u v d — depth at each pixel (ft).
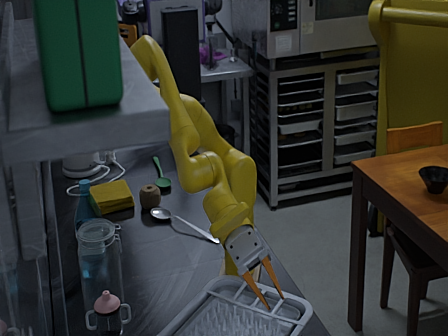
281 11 12.665
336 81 13.819
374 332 10.358
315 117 14.001
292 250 12.705
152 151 9.324
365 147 14.851
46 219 7.183
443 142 11.587
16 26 3.818
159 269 6.501
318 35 13.078
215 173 4.610
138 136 2.343
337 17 13.098
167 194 8.036
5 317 1.838
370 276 11.788
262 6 12.784
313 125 13.860
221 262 6.574
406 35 11.400
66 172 8.618
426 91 11.490
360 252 9.898
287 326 5.296
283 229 13.468
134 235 7.142
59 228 7.354
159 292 6.140
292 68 13.320
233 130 14.405
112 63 2.332
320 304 11.084
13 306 2.107
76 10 2.231
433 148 10.021
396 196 8.604
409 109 11.788
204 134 5.516
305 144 14.962
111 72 2.341
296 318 5.461
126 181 8.430
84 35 2.269
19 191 2.623
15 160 2.232
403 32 11.416
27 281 2.965
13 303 2.120
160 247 6.888
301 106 14.000
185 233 7.138
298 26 12.882
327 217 13.861
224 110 15.532
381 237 13.020
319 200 14.593
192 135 4.712
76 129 2.264
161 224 7.345
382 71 11.809
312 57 13.771
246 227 4.323
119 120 2.302
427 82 11.428
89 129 2.279
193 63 11.541
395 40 11.550
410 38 11.372
